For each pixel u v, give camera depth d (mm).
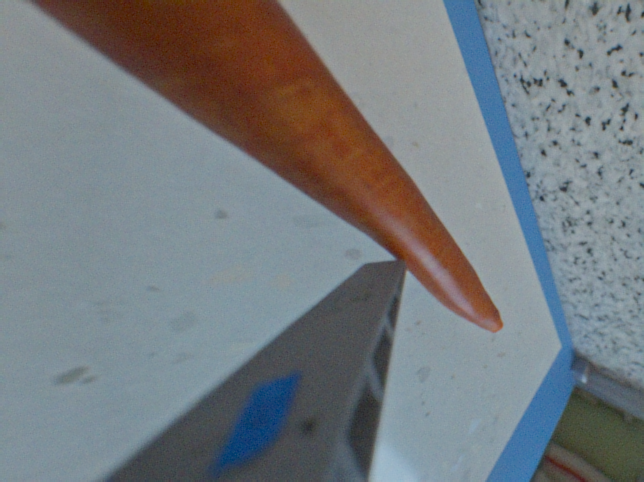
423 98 146
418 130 147
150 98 77
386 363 55
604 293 291
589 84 162
